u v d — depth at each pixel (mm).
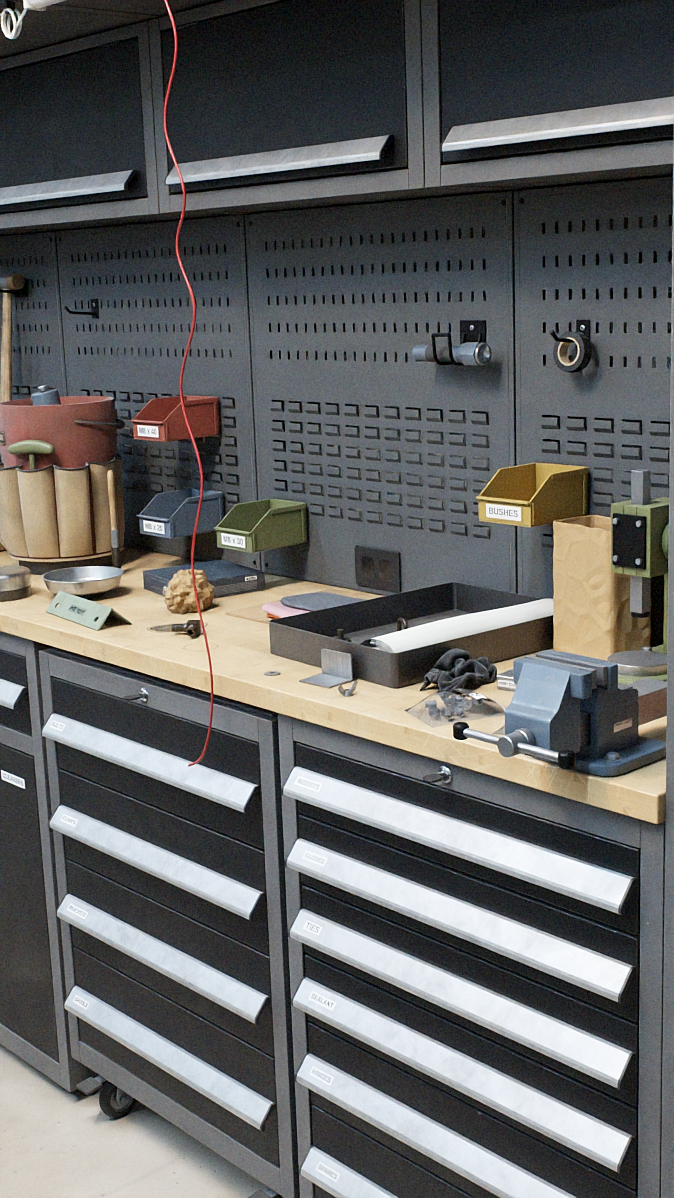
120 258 3129
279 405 2816
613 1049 1750
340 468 2846
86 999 2683
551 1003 1826
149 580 2810
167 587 2629
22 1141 2715
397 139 2215
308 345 2734
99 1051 2704
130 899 2532
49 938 2771
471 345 2362
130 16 2576
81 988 2715
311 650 2223
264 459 2886
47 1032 2845
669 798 1635
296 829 2149
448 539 2551
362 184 2285
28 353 3468
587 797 1707
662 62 1858
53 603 2663
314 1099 2232
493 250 2367
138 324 3121
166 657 2313
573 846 1755
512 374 2381
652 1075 1722
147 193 2701
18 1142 2712
